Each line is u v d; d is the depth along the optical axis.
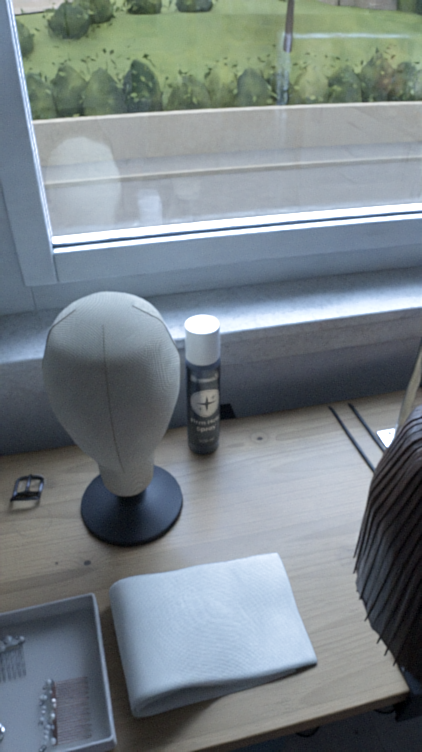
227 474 0.837
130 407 0.561
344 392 1.075
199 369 0.759
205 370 0.760
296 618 0.650
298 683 0.594
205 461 0.859
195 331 0.727
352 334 0.969
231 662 0.602
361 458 0.863
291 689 0.589
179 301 0.954
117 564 0.713
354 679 0.596
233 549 0.732
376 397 0.981
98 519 0.755
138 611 0.615
